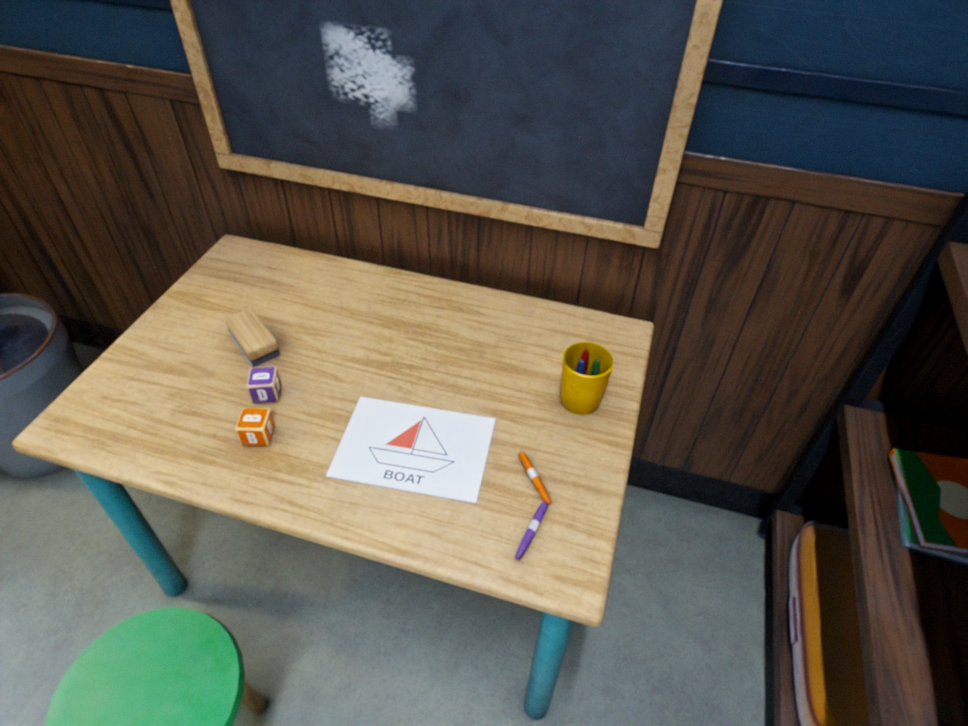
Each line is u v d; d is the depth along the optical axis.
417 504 0.856
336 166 1.119
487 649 1.233
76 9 1.072
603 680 1.197
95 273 1.554
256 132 1.120
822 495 1.335
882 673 0.783
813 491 1.334
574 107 0.925
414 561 0.800
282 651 1.224
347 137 1.072
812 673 1.028
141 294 1.557
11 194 1.444
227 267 1.206
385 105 1.012
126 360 1.033
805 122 0.860
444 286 1.178
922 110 0.810
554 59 0.888
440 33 0.910
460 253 1.181
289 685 1.182
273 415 0.958
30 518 1.412
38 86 1.206
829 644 1.053
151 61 1.098
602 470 0.900
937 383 1.071
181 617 0.966
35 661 1.203
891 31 0.764
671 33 0.823
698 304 1.104
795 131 0.871
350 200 1.172
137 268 1.492
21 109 1.259
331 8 0.931
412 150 1.052
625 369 1.038
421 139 1.034
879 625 0.824
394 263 1.246
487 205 1.070
